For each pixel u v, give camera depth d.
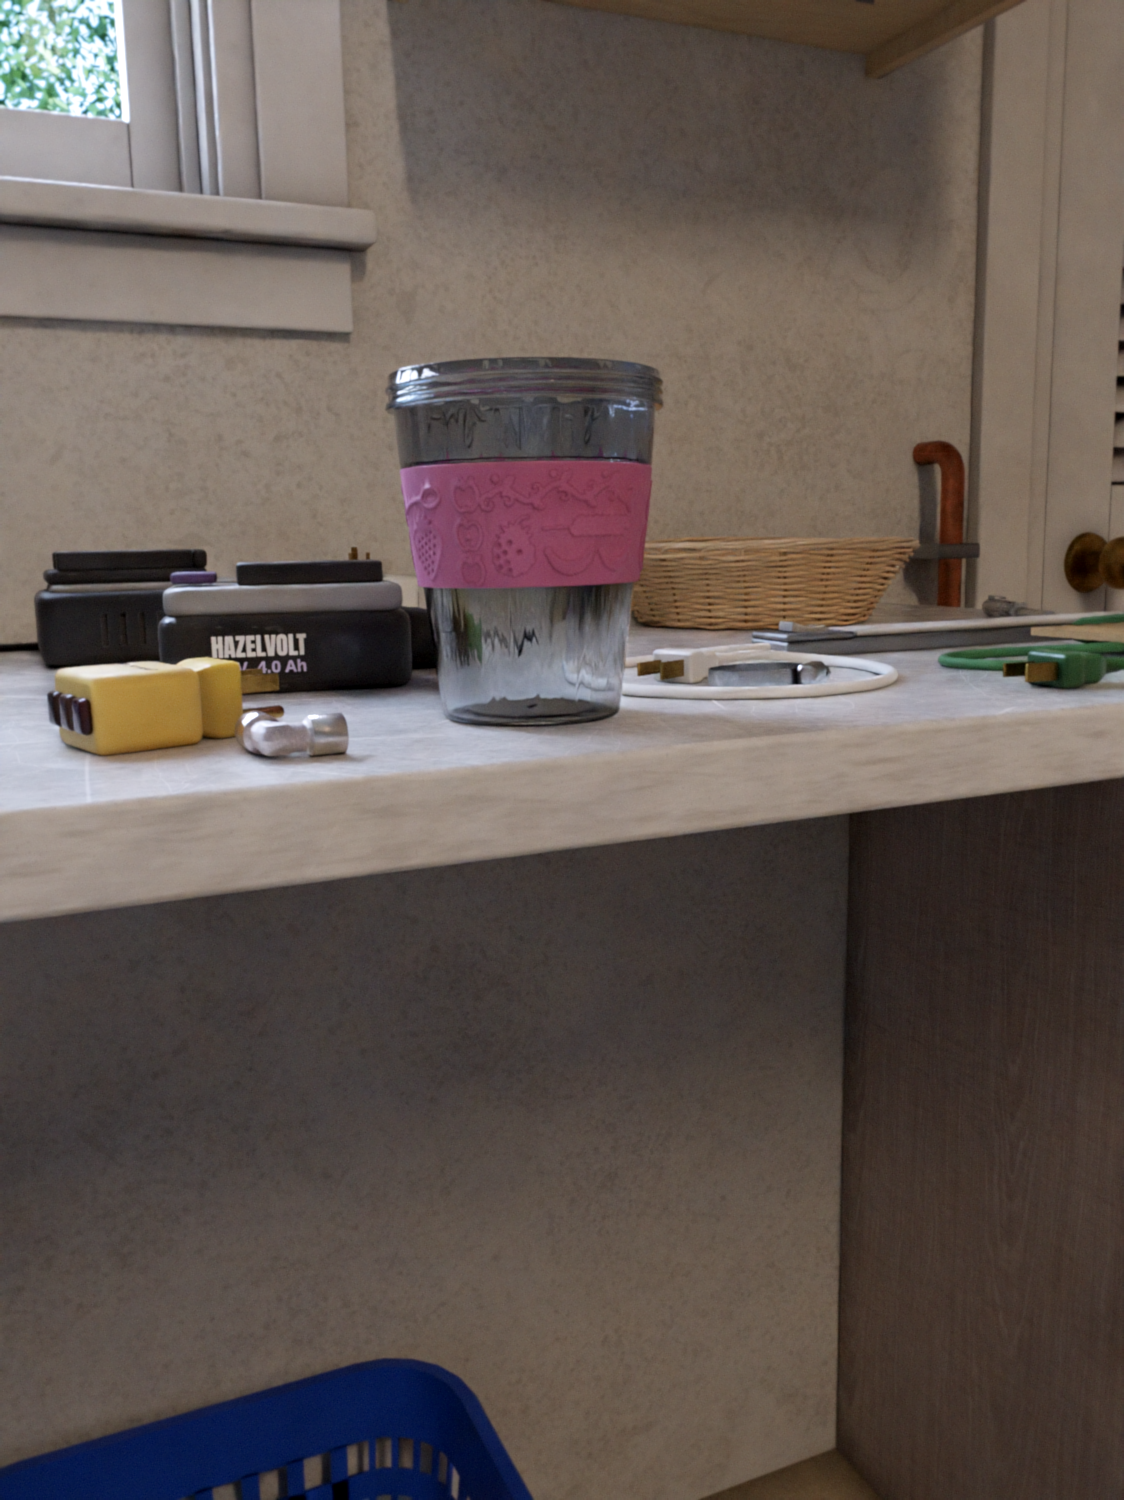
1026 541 1.244
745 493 1.125
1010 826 1.020
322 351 0.955
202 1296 1.023
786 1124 1.248
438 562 0.433
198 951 0.982
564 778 0.382
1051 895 0.985
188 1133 0.999
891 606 1.111
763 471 1.130
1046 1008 1.001
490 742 0.412
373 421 0.979
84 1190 0.972
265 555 0.959
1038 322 1.220
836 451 1.159
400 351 0.979
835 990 1.249
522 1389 1.164
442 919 1.063
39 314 0.860
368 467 0.982
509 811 0.376
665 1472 1.248
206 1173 1.010
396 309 0.974
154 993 0.972
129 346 0.899
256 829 0.345
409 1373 1.056
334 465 0.971
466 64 0.969
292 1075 1.028
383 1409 1.059
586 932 1.123
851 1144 1.262
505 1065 1.108
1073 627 0.685
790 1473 1.303
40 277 0.857
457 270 0.989
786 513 1.146
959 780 0.446
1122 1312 0.955
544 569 0.422
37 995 0.937
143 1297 1.003
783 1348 1.288
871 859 1.193
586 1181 1.160
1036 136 1.179
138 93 0.927
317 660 0.555
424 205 0.971
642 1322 1.210
